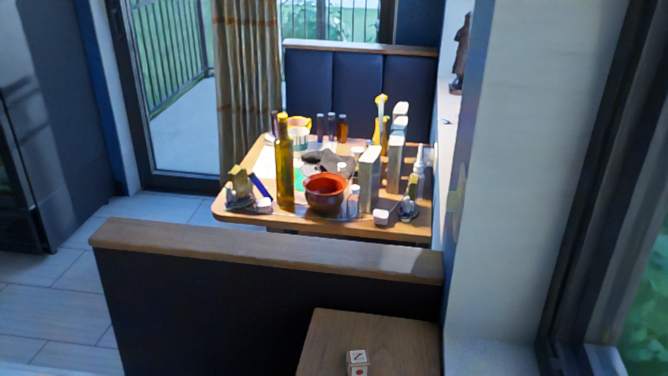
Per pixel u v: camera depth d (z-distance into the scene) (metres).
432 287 0.979
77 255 2.636
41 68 2.386
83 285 2.441
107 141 2.972
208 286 1.066
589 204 0.711
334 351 0.910
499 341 0.910
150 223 1.100
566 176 0.746
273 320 1.084
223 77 2.561
